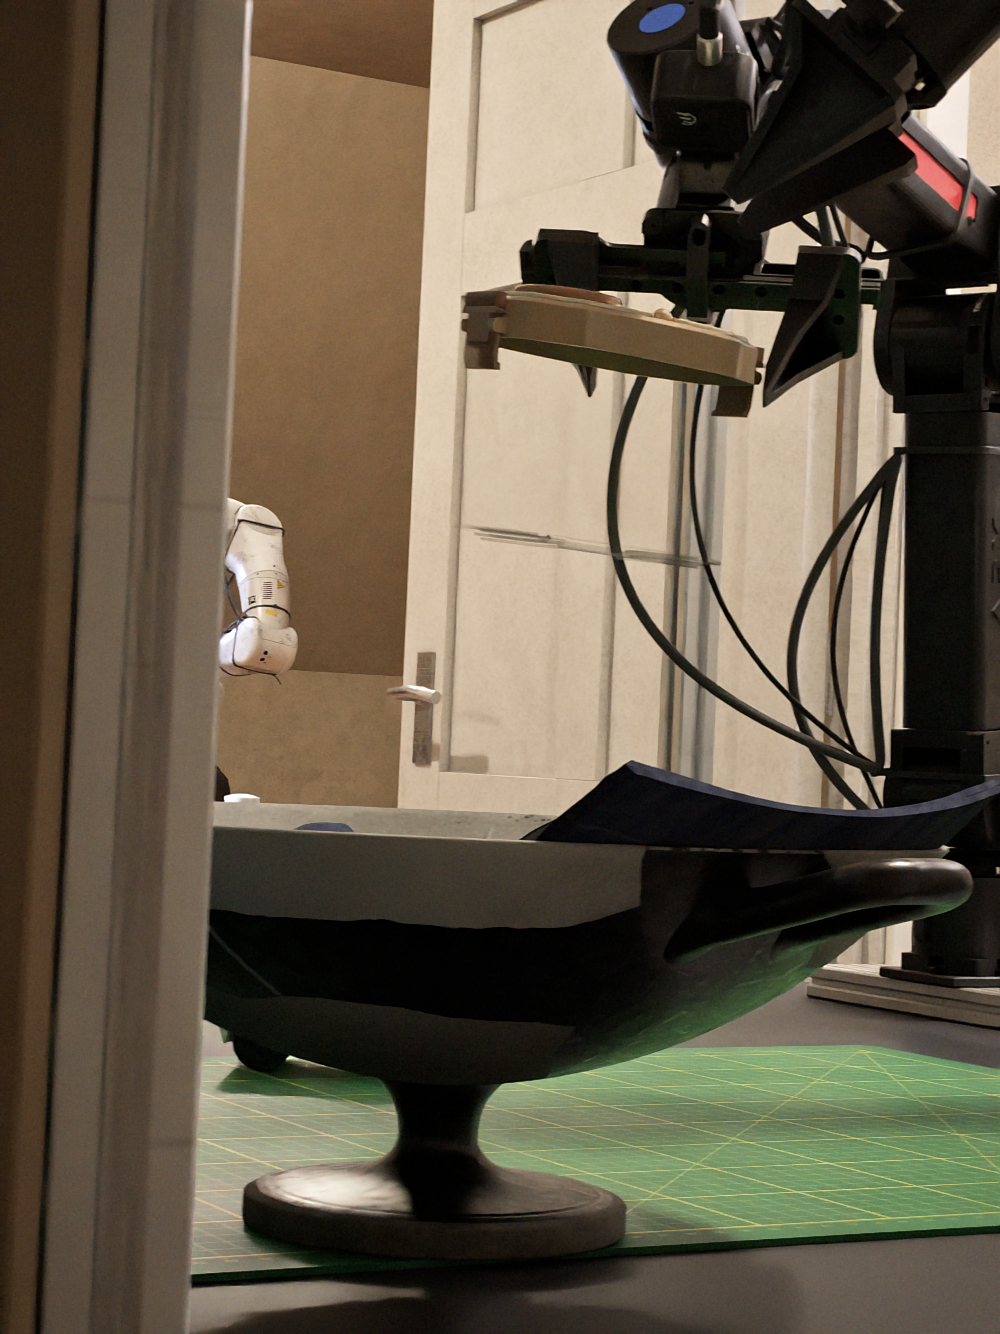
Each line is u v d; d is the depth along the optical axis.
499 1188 0.785
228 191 0.503
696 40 1.279
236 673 4.996
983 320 1.538
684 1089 1.163
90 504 0.489
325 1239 0.755
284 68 7.370
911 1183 0.928
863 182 1.204
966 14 1.143
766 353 2.999
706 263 1.266
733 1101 1.129
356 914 0.680
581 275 1.260
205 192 0.501
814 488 2.934
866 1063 1.298
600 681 3.245
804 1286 0.748
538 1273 0.749
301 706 9.489
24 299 0.501
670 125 1.252
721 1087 1.176
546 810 3.328
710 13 1.213
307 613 9.249
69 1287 0.486
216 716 0.502
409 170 7.795
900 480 2.863
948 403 1.551
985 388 1.541
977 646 1.551
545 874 0.668
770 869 0.689
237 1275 0.721
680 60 1.234
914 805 0.715
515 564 3.445
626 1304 0.712
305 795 9.495
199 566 0.500
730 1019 0.766
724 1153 0.978
